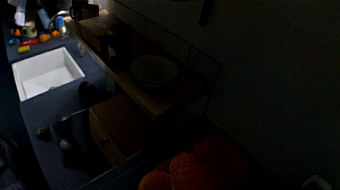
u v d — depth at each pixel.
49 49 1.423
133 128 0.787
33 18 1.557
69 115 0.977
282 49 0.445
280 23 0.423
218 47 0.586
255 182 0.354
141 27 0.816
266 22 0.447
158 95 0.573
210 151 0.270
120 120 0.803
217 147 0.276
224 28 0.544
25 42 1.388
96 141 0.864
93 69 1.308
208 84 0.656
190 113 0.803
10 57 1.241
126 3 0.844
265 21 0.448
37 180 1.464
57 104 1.025
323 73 0.391
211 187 0.242
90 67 1.318
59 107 1.013
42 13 1.448
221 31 0.555
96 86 1.192
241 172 0.308
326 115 0.417
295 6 0.380
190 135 0.413
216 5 0.530
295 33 0.406
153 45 0.782
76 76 1.445
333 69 0.370
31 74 1.409
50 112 0.974
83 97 1.074
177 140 0.398
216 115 0.708
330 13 0.331
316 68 0.399
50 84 1.429
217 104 0.683
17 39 1.375
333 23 0.334
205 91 0.648
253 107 0.577
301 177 0.529
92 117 0.811
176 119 0.892
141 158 0.353
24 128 1.798
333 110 0.400
